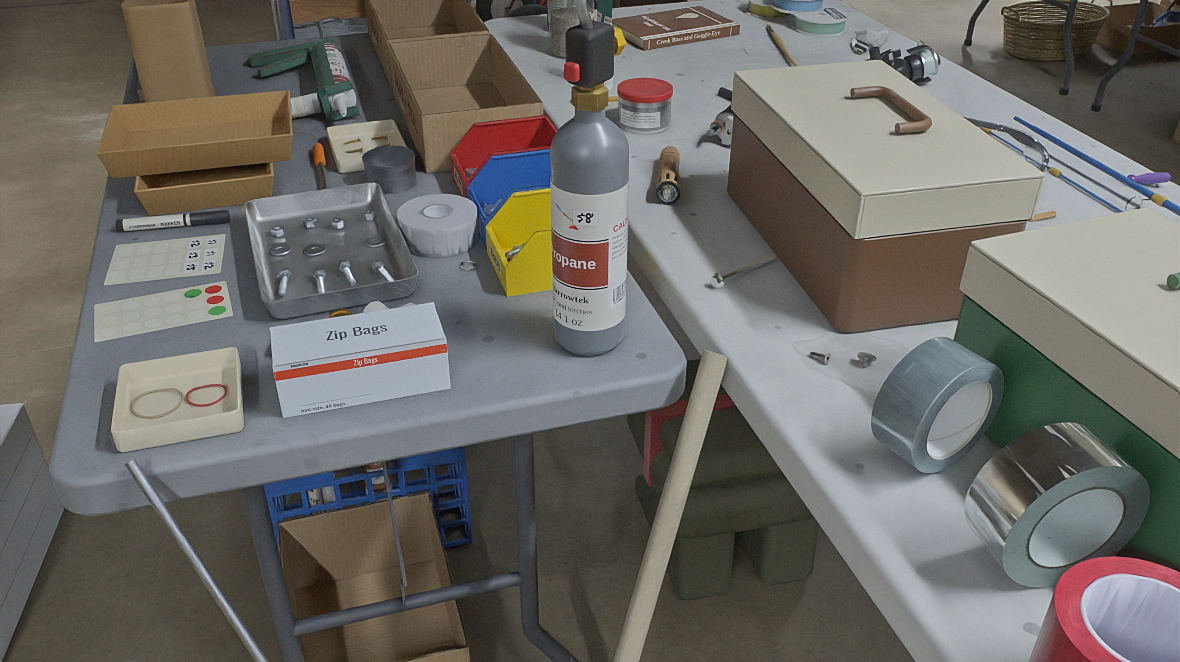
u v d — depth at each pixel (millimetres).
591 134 916
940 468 889
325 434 936
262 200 1276
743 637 1663
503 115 1394
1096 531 776
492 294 1141
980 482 763
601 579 1768
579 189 931
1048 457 732
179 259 1206
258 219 1279
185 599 1729
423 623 1681
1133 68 3984
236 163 1330
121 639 1658
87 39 4269
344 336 962
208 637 1662
